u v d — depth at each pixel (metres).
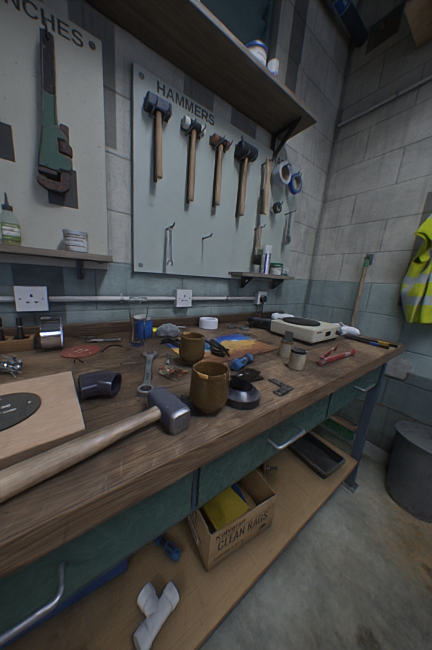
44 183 0.615
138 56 0.727
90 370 0.526
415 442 1.000
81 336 0.779
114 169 0.758
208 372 0.429
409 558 0.871
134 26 0.678
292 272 1.514
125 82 0.722
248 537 0.734
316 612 0.711
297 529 0.791
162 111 0.752
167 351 0.692
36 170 0.629
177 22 0.660
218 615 0.577
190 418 0.370
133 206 0.804
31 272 0.689
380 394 1.322
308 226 1.504
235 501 0.826
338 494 1.121
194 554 0.701
